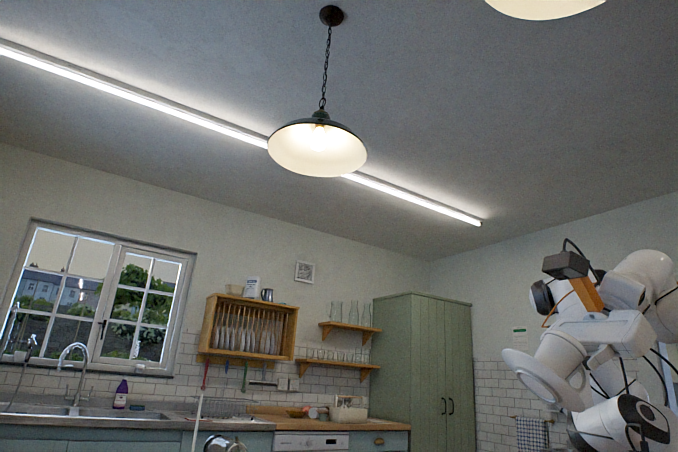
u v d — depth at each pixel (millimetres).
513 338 3557
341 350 3790
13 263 2639
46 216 2806
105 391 2715
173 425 2345
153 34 1771
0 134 2666
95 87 2143
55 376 2587
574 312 936
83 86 2140
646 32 1563
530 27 1596
